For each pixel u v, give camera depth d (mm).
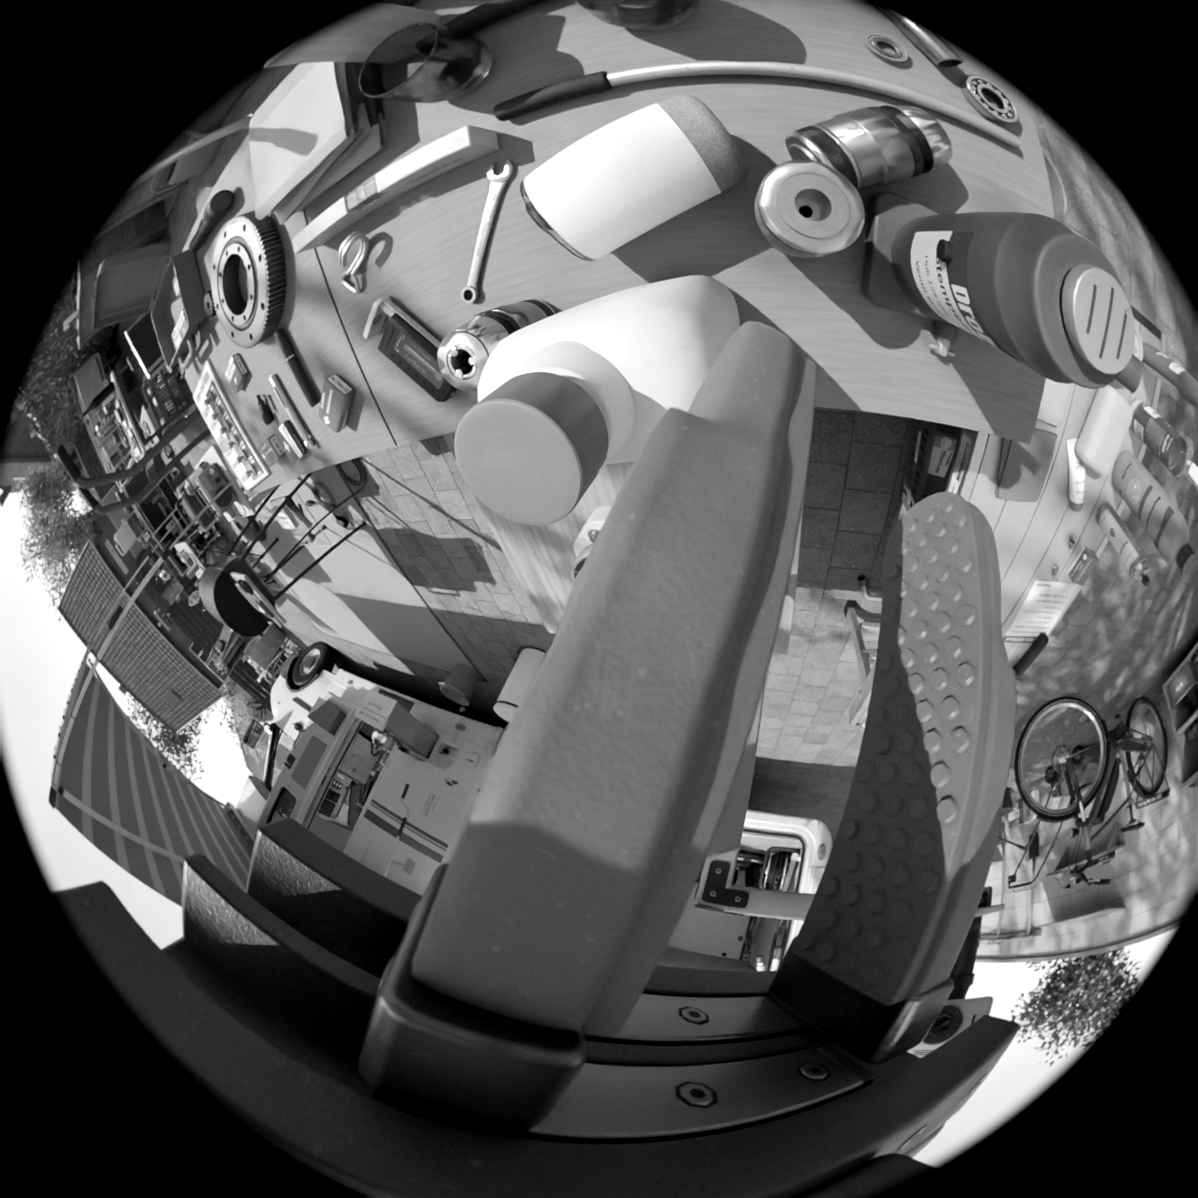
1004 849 2369
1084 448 272
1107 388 186
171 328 272
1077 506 339
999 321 74
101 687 1117
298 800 2529
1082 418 265
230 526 2847
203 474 1011
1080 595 850
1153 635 649
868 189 125
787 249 148
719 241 196
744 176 129
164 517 2385
